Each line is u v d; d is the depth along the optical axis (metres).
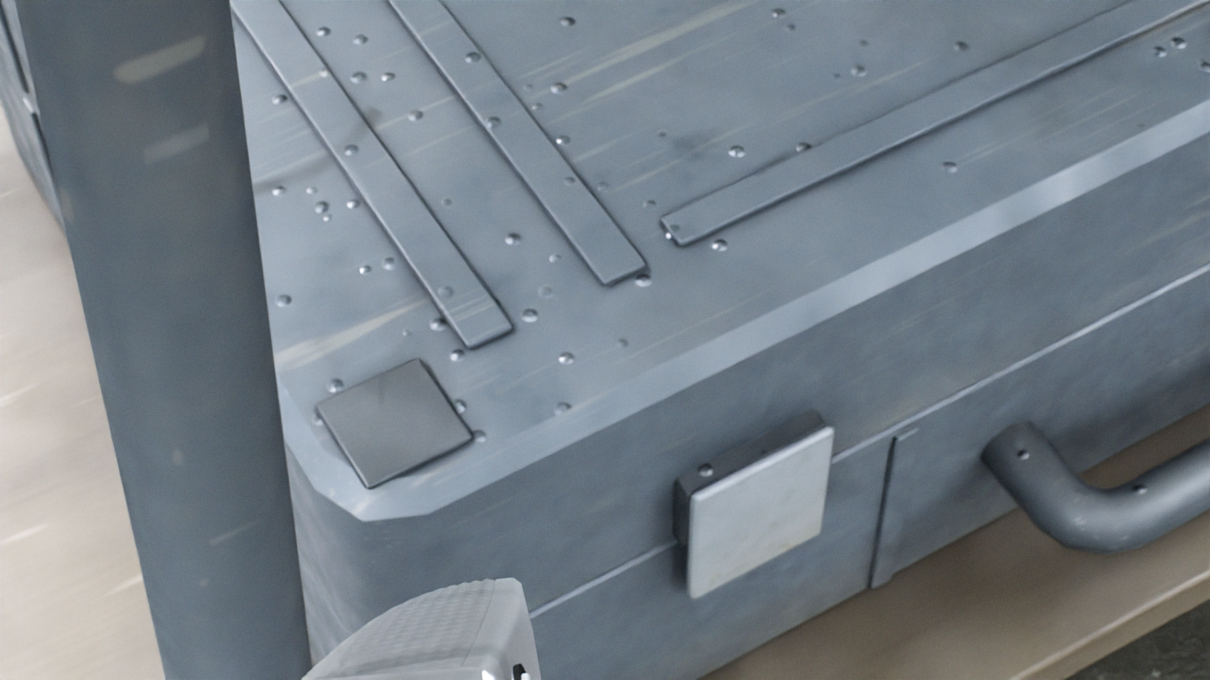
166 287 0.267
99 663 0.596
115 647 0.599
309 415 0.463
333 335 0.476
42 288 0.679
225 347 0.281
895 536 0.583
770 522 0.520
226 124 0.256
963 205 0.497
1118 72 0.523
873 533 0.579
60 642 0.600
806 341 0.486
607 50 0.530
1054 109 0.516
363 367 0.471
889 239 0.491
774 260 0.488
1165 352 0.597
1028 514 0.571
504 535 0.476
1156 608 0.606
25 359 0.662
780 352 0.483
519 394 0.466
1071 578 0.609
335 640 0.526
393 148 0.511
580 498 0.482
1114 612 0.602
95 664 0.596
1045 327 0.546
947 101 0.515
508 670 0.120
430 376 0.467
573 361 0.471
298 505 0.488
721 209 0.495
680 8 0.539
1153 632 0.940
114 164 0.252
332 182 0.504
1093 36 0.528
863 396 0.520
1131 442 0.630
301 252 0.491
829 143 0.507
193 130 0.251
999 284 0.516
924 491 0.577
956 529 0.607
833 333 0.490
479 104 0.516
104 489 0.632
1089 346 0.568
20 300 0.676
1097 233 0.524
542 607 0.511
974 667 0.592
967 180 0.502
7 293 0.678
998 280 0.514
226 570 0.315
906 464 0.555
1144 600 0.605
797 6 0.539
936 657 0.594
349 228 0.495
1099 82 0.521
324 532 0.471
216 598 0.320
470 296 0.480
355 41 0.533
